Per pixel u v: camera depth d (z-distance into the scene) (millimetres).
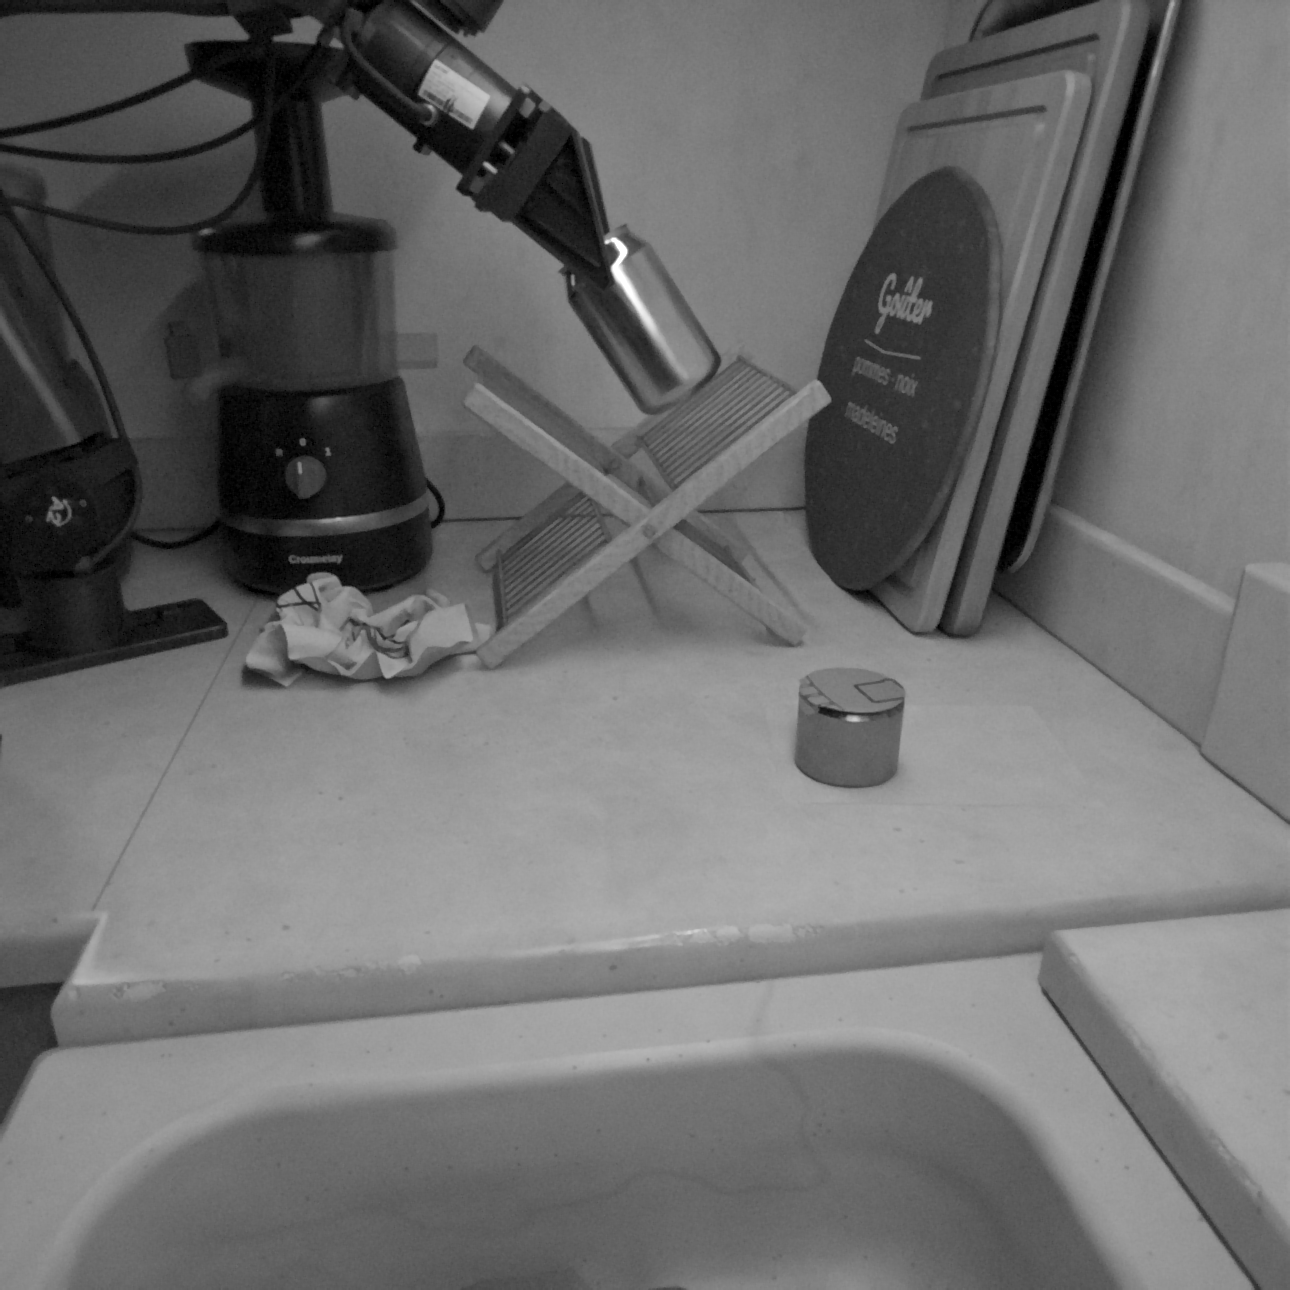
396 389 868
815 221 1054
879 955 504
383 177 981
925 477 781
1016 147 731
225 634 805
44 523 707
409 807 585
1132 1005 428
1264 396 616
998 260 728
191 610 829
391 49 635
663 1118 456
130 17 905
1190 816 583
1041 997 482
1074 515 807
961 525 777
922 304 826
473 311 1038
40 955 492
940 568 788
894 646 800
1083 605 775
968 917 505
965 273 763
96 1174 391
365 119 961
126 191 955
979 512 778
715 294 1067
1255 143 612
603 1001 477
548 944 480
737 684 736
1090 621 767
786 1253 487
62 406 691
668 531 745
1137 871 535
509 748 648
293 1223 446
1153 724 685
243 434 830
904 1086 461
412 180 986
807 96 1009
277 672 740
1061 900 514
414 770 623
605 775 619
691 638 812
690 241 1043
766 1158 473
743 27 978
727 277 1062
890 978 492
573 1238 471
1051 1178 402
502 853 545
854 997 481
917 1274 479
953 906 508
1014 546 811
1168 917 522
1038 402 740
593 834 562
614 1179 464
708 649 792
